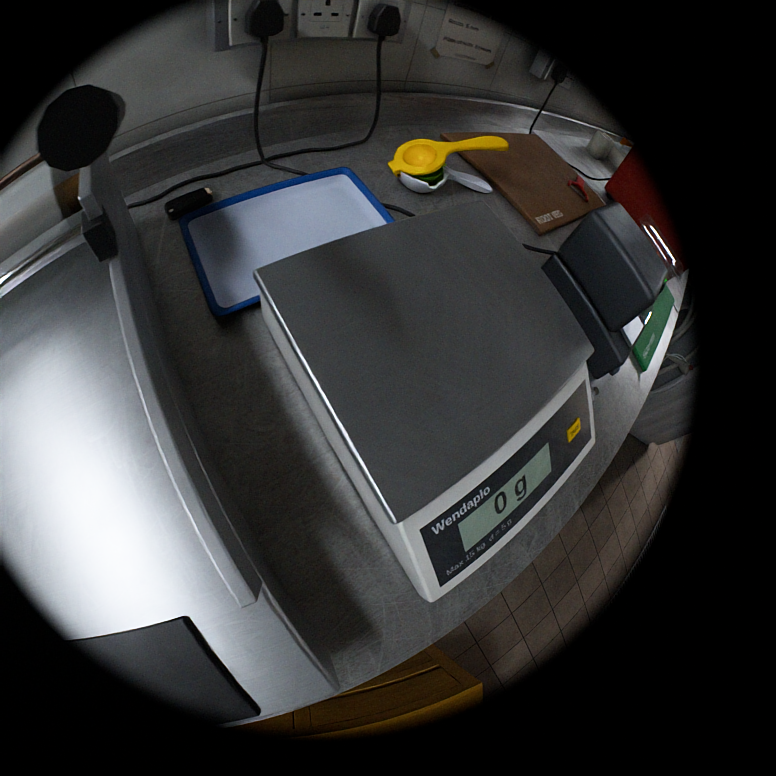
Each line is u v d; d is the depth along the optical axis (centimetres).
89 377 24.3
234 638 17.8
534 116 68.2
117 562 18.9
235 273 38.8
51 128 5.0
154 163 42.0
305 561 28.1
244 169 47.7
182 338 35.7
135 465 22.2
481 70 52.0
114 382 24.5
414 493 22.1
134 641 15.7
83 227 19.4
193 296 37.8
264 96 44.2
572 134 83.4
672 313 51.2
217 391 33.8
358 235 30.6
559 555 107.3
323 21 29.0
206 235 40.6
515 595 100.2
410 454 23.2
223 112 43.6
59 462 21.1
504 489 25.8
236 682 16.0
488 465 25.1
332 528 29.7
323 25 29.7
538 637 89.8
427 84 53.5
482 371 26.3
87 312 26.6
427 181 45.7
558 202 53.9
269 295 27.1
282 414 33.6
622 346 33.2
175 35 26.4
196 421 30.9
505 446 25.7
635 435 132.7
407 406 24.6
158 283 38.1
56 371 24.0
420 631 25.5
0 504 18.1
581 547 108.5
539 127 74.2
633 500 118.2
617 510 115.9
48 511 19.2
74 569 17.7
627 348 33.2
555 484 28.7
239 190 45.5
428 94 53.5
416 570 23.6
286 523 29.5
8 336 24.5
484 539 25.4
